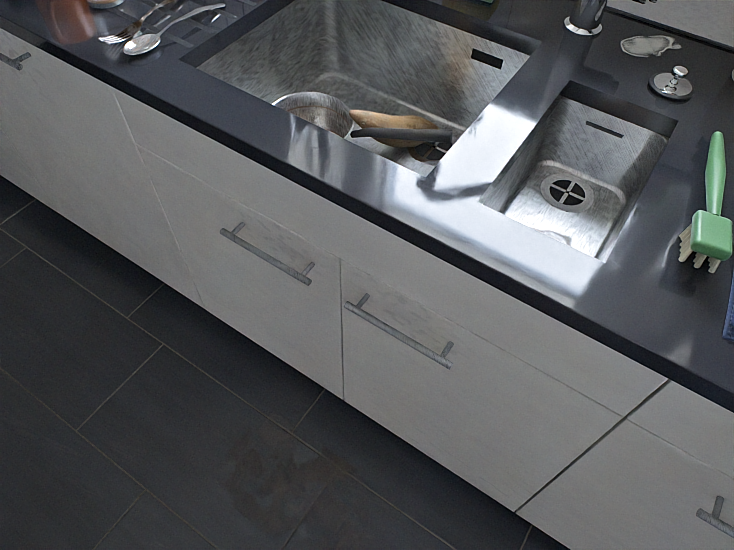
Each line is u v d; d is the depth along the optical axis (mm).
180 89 768
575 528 1027
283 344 1260
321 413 1431
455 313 747
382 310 863
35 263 1687
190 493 1308
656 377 602
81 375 1477
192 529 1262
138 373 1484
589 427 753
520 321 674
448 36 952
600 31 872
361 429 1408
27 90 1078
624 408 676
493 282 614
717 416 590
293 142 709
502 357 756
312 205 765
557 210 854
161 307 1606
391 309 844
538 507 1059
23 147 1355
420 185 670
